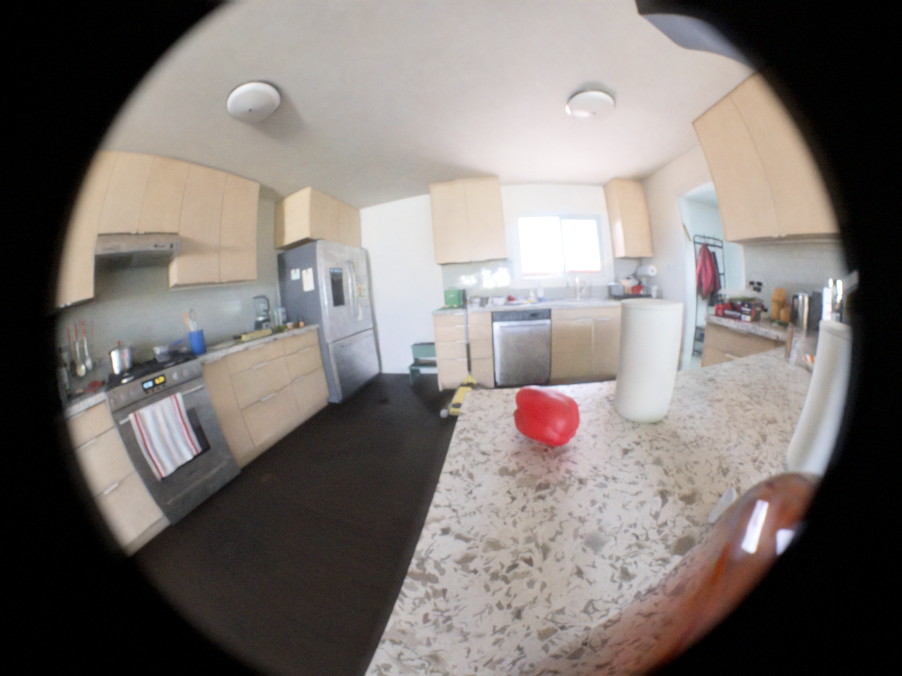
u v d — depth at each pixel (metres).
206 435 0.860
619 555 0.100
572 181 2.424
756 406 0.163
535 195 2.643
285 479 1.157
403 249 3.050
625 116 1.014
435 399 2.440
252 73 0.413
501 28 0.497
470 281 2.970
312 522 0.863
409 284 3.118
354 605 0.442
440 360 2.576
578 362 2.324
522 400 0.287
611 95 0.841
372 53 0.619
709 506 0.091
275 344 1.666
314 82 0.706
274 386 1.608
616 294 2.418
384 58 0.676
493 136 1.594
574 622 0.056
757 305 0.609
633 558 0.091
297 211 2.057
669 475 0.158
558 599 0.081
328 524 0.874
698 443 0.179
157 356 0.658
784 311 0.428
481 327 2.439
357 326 2.736
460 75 0.883
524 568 0.117
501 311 2.382
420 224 2.955
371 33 0.475
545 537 0.143
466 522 0.174
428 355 2.960
